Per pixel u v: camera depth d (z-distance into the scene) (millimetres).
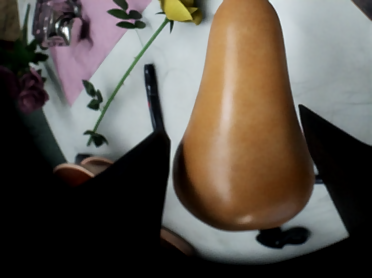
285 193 66
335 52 252
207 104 86
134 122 316
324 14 263
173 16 268
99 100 316
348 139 57
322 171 64
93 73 359
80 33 355
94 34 370
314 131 67
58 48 412
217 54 92
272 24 96
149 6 336
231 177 66
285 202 64
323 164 62
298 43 266
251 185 65
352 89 239
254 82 85
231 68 87
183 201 68
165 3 266
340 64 248
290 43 269
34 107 287
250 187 64
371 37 243
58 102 396
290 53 267
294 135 82
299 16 271
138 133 311
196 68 298
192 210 65
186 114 292
